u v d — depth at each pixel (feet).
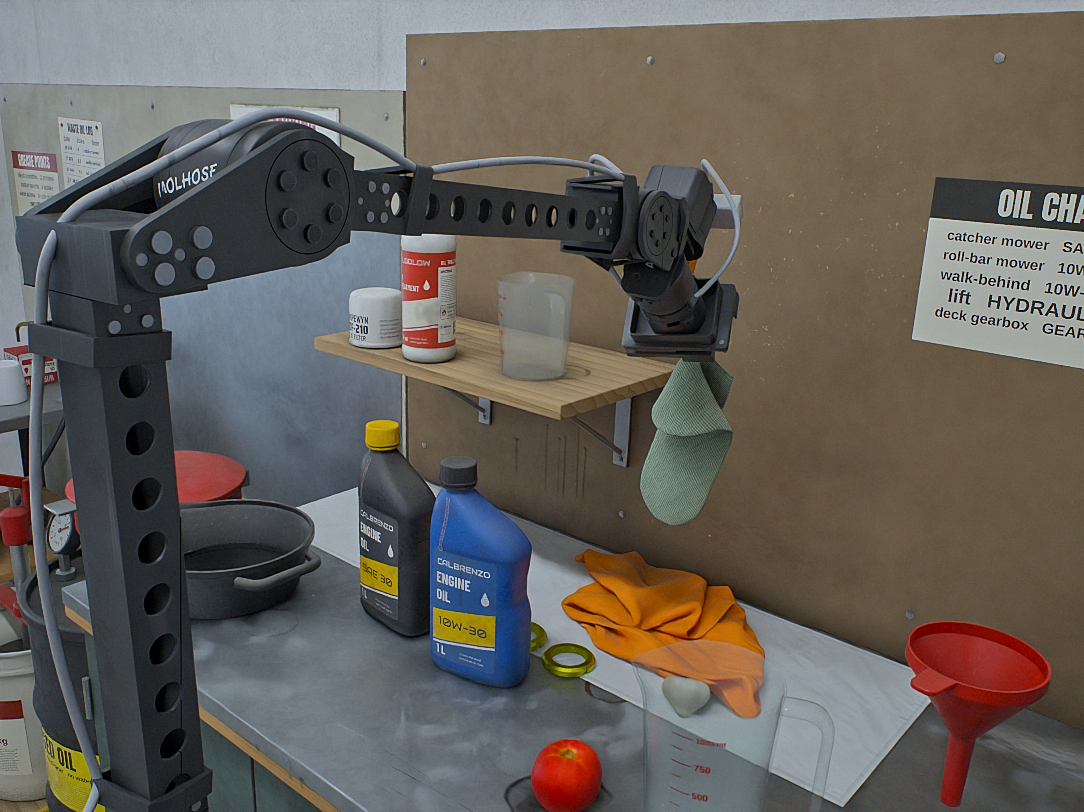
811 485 3.769
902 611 3.626
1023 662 2.718
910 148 3.272
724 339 3.021
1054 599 3.260
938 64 3.161
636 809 2.827
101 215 1.402
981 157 3.133
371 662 3.526
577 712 3.276
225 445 6.665
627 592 3.869
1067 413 3.118
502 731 3.160
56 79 7.299
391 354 4.062
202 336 6.574
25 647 6.633
